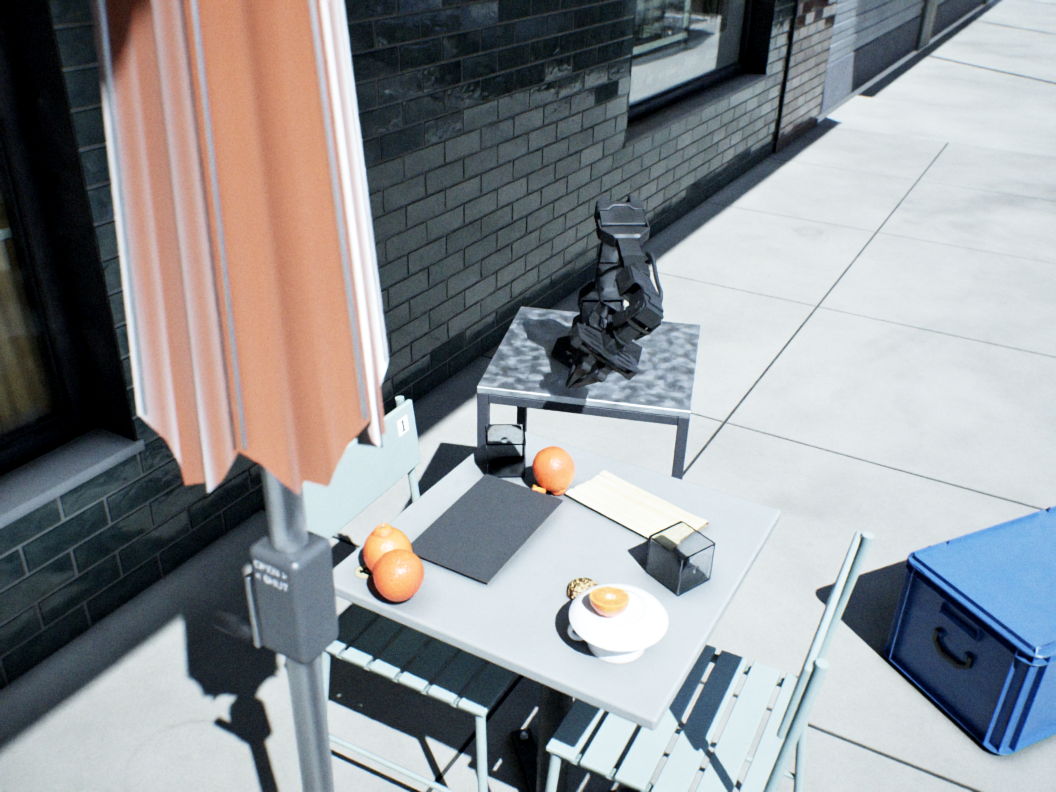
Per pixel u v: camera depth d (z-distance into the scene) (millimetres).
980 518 3082
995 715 2204
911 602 2399
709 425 3565
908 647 2439
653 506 1788
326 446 853
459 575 1612
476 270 3802
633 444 3432
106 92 731
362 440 936
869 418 3639
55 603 2417
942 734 2293
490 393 2123
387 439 1930
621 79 4512
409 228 3336
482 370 3914
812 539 2961
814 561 2866
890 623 2633
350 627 1908
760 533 1736
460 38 3303
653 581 1610
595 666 1434
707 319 4421
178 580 2720
